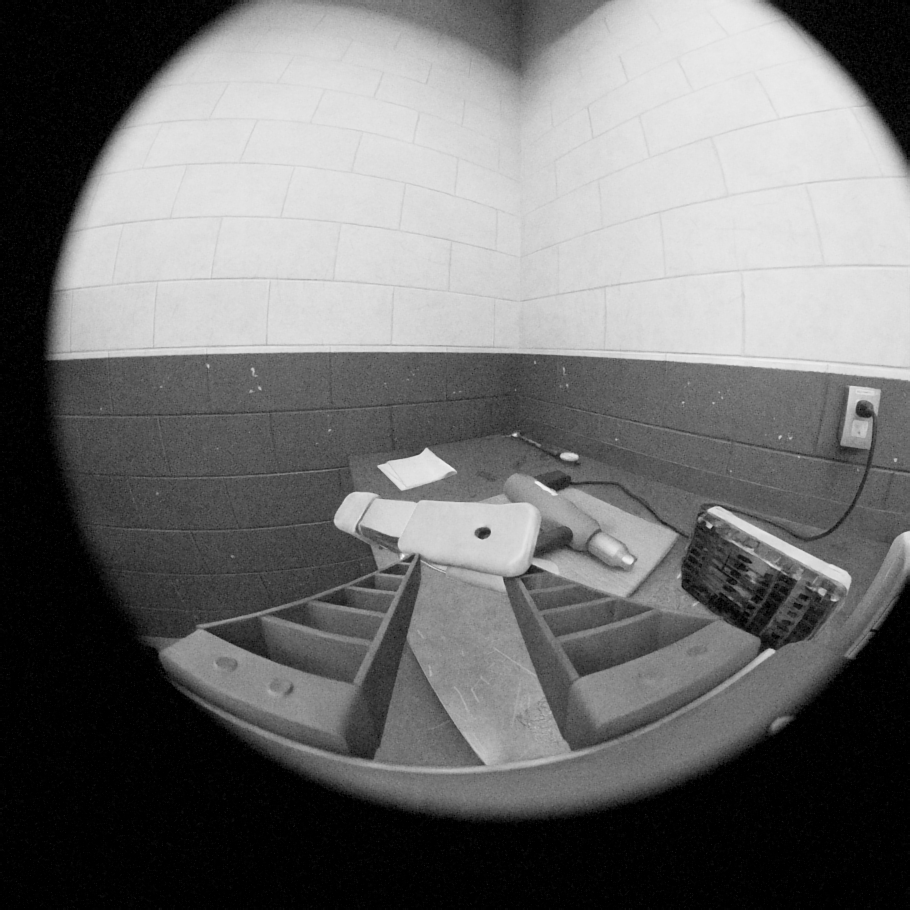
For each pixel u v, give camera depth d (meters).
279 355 0.640
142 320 0.347
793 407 0.366
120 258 0.257
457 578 0.139
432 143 0.831
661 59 0.433
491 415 1.098
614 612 0.056
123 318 0.297
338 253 0.713
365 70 0.597
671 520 0.454
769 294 0.403
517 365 1.156
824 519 0.263
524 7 0.893
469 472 0.730
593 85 0.678
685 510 0.480
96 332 0.226
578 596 0.068
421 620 0.248
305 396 0.694
